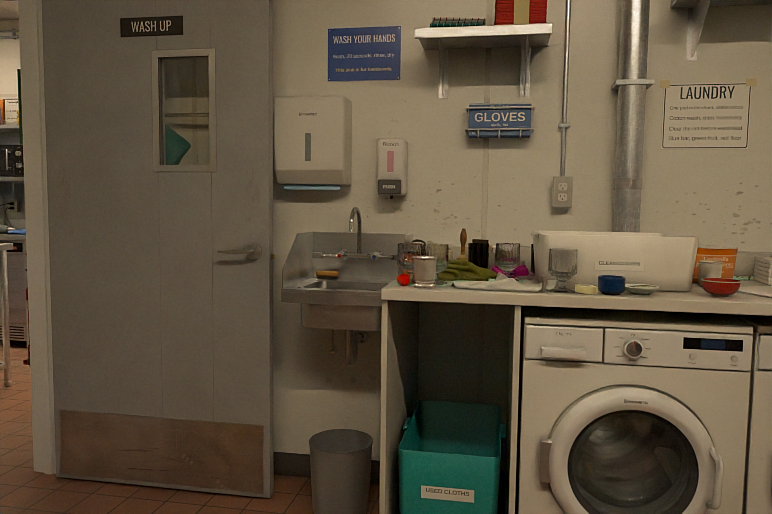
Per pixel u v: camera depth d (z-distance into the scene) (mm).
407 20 2404
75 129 2434
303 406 2602
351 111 2452
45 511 2300
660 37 2248
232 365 2391
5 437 3018
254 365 2375
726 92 2220
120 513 2293
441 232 2443
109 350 2481
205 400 2423
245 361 2380
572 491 1716
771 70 2192
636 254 1774
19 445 2921
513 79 2350
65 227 2475
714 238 2267
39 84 2488
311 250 2514
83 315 2490
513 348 1732
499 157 2381
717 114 2230
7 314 3815
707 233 2270
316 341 2570
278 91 2517
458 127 2400
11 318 4858
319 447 2404
